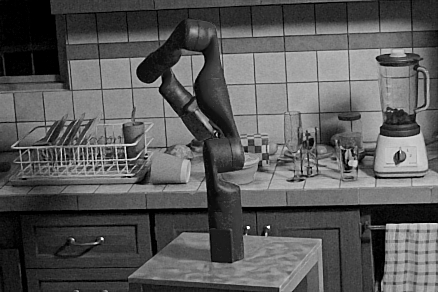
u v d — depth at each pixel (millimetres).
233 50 4307
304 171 3946
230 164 3264
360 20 4222
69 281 3988
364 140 4318
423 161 3804
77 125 4230
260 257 3346
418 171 3801
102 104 4421
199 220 3870
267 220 3838
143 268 3315
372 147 4057
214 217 3300
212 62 3443
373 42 4233
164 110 4395
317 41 4259
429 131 4278
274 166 4070
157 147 4433
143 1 3983
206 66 3436
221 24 4293
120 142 4214
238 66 4319
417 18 4194
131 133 4138
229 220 3294
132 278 3251
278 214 3829
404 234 3754
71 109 4441
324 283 3862
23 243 3971
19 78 4506
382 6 4201
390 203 3747
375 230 4390
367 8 4209
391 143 3821
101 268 3954
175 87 3796
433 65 4223
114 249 3938
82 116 4199
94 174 3991
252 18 4273
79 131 4284
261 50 4294
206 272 3253
